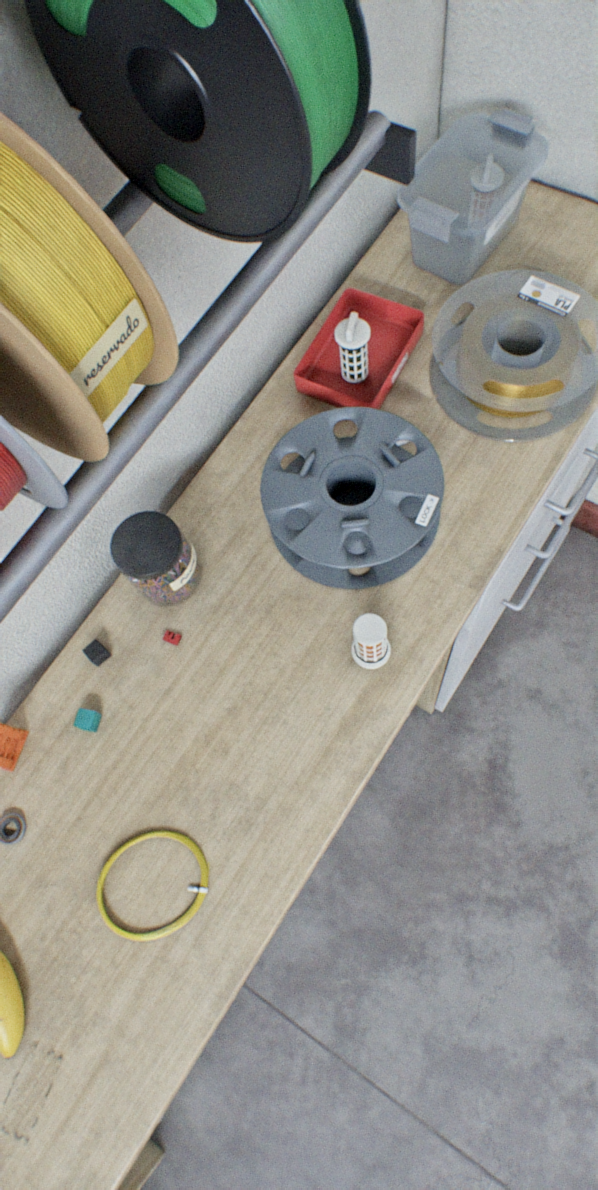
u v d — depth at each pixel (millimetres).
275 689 799
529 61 903
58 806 781
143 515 784
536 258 963
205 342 469
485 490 854
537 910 1447
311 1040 1413
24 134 306
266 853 741
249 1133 1371
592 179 986
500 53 914
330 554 776
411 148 526
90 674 829
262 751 777
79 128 546
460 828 1516
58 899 748
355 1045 1402
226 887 734
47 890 752
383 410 907
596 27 830
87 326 347
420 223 875
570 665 1607
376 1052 1394
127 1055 692
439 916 1463
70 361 347
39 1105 685
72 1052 698
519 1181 1301
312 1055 1404
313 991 1442
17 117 500
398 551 768
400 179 551
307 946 1471
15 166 317
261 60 371
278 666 808
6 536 706
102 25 412
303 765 767
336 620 819
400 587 824
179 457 906
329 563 772
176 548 766
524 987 1404
